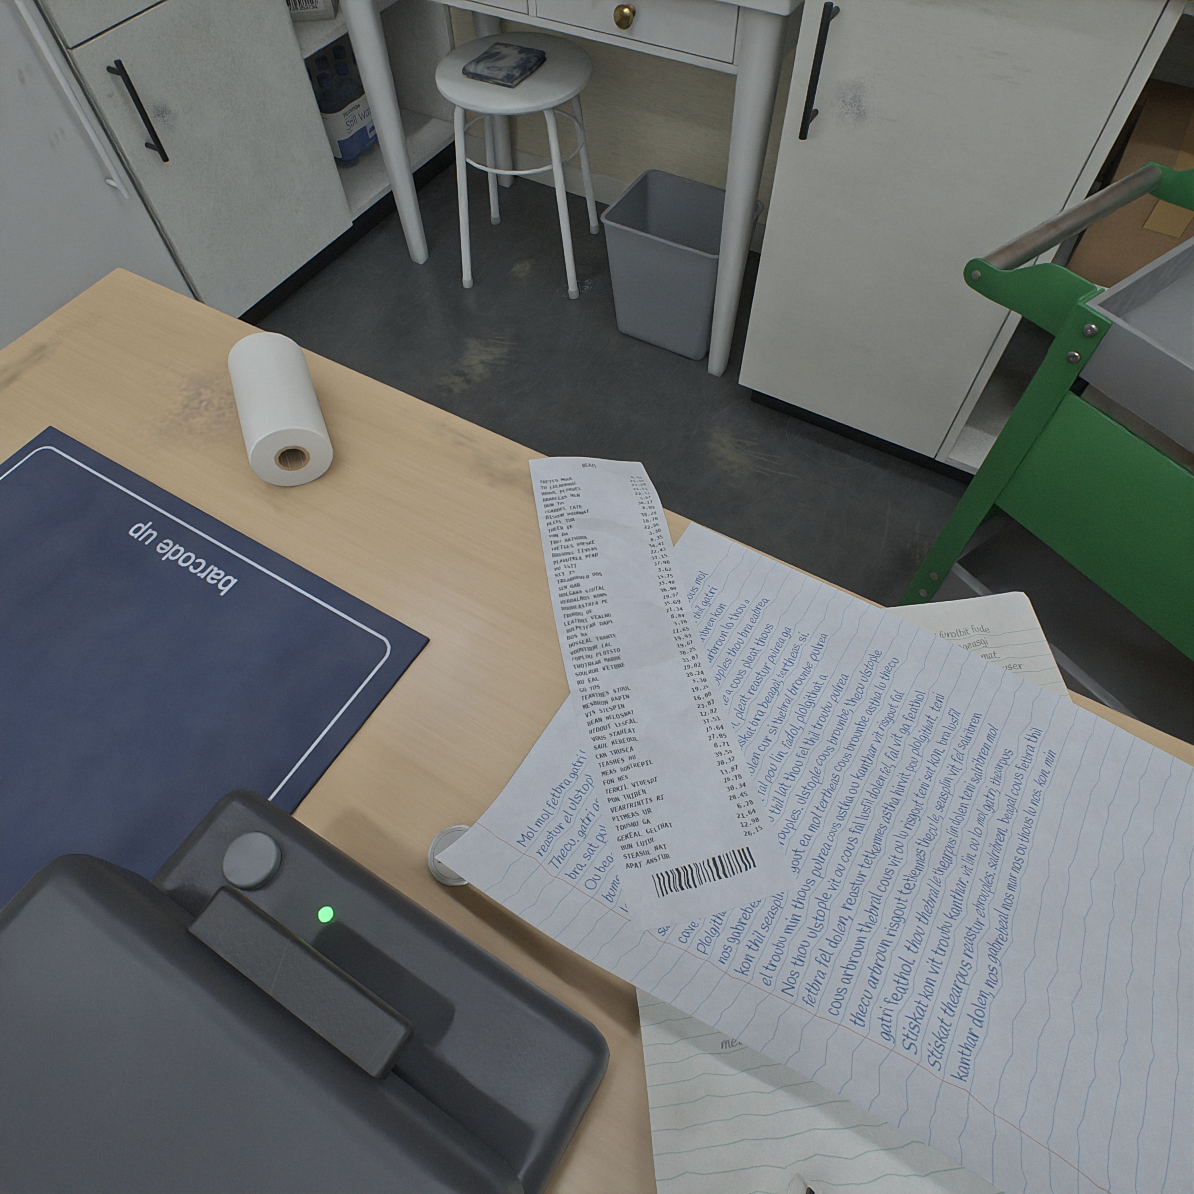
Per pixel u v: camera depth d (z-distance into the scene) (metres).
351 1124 0.153
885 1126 0.225
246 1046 0.161
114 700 0.349
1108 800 0.313
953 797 0.311
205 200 1.547
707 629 0.362
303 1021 0.170
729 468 1.585
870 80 1.038
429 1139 0.154
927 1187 0.214
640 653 0.356
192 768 0.331
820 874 0.289
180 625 0.369
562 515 0.400
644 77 1.776
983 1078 0.230
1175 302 0.738
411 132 2.113
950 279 1.186
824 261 1.275
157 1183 0.148
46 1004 0.165
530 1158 0.185
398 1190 0.147
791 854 0.298
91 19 1.237
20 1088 0.157
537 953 0.292
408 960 0.208
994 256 0.749
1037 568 1.060
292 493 0.414
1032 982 0.254
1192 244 0.696
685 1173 0.227
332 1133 0.152
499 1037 0.198
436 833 0.317
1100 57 0.892
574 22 1.295
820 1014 0.249
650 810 0.317
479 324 1.844
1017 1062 0.235
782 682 0.346
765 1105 0.235
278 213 1.711
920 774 0.318
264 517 0.406
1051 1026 0.244
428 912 0.221
